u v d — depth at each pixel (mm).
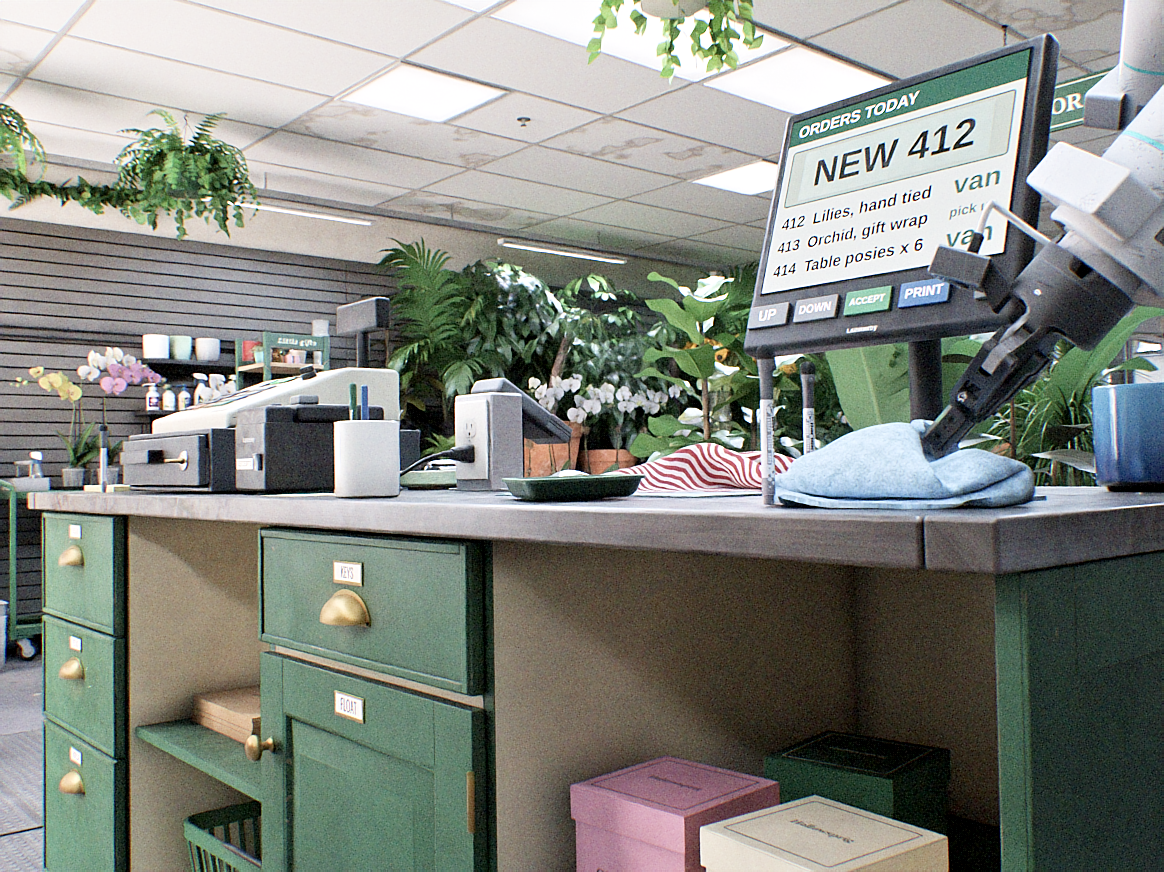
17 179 5914
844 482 802
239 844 2052
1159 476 1023
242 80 4896
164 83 4917
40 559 6006
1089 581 718
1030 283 772
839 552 714
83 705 2071
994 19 4361
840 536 714
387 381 2019
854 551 705
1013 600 668
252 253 6880
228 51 4557
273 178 6534
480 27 4353
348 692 1274
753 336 1114
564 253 7877
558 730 1138
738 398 3545
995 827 1324
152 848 1946
